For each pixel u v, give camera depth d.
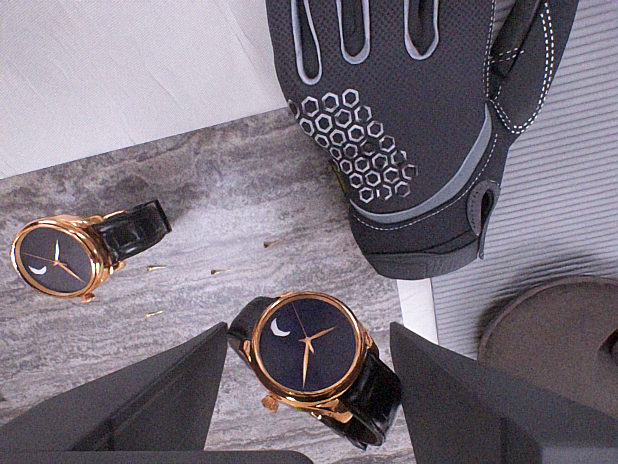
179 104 0.186
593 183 0.198
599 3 0.168
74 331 0.233
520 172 0.196
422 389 0.095
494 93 0.157
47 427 0.056
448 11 0.146
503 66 0.155
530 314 0.199
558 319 0.194
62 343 0.236
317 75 0.155
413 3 0.148
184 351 0.093
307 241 0.212
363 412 0.103
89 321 0.230
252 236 0.210
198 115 0.188
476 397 0.068
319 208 0.204
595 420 0.058
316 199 0.203
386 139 0.159
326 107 0.158
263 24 0.173
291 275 0.220
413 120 0.155
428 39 0.148
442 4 0.146
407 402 0.107
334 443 0.271
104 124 0.189
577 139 0.190
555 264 0.216
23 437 0.053
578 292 0.193
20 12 0.170
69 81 0.181
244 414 0.260
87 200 0.202
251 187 0.200
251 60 0.179
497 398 0.066
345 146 0.164
